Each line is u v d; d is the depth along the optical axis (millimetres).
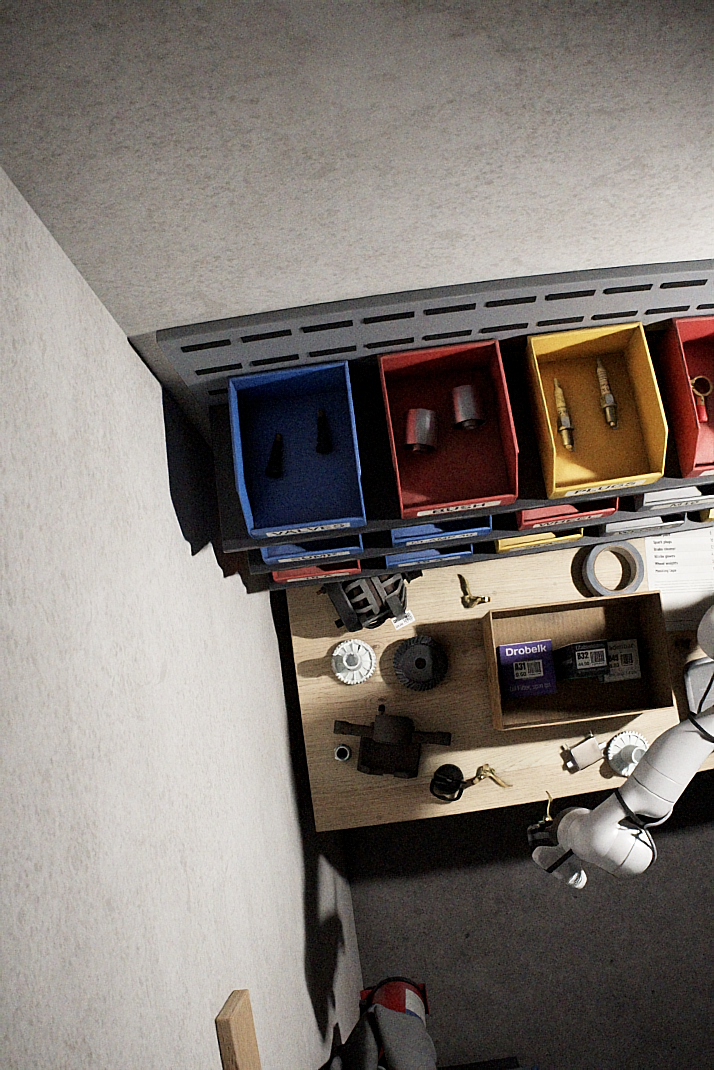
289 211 687
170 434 1016
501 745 1610
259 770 1286
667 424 1021
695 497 1145
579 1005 2333
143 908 660
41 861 492
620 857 1073
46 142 546
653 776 1063
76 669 609
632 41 511
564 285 850
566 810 1302
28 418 580
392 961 2392
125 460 812
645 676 1610
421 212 713
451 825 2451
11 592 517
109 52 473
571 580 1653
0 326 545
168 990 678
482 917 2399
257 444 1043
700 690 1598
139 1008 601
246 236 716
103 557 708
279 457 1029
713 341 1025
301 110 560
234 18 462
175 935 729
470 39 504
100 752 630
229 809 1039
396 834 2456
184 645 944
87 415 712
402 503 1020
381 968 2390
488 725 1617
